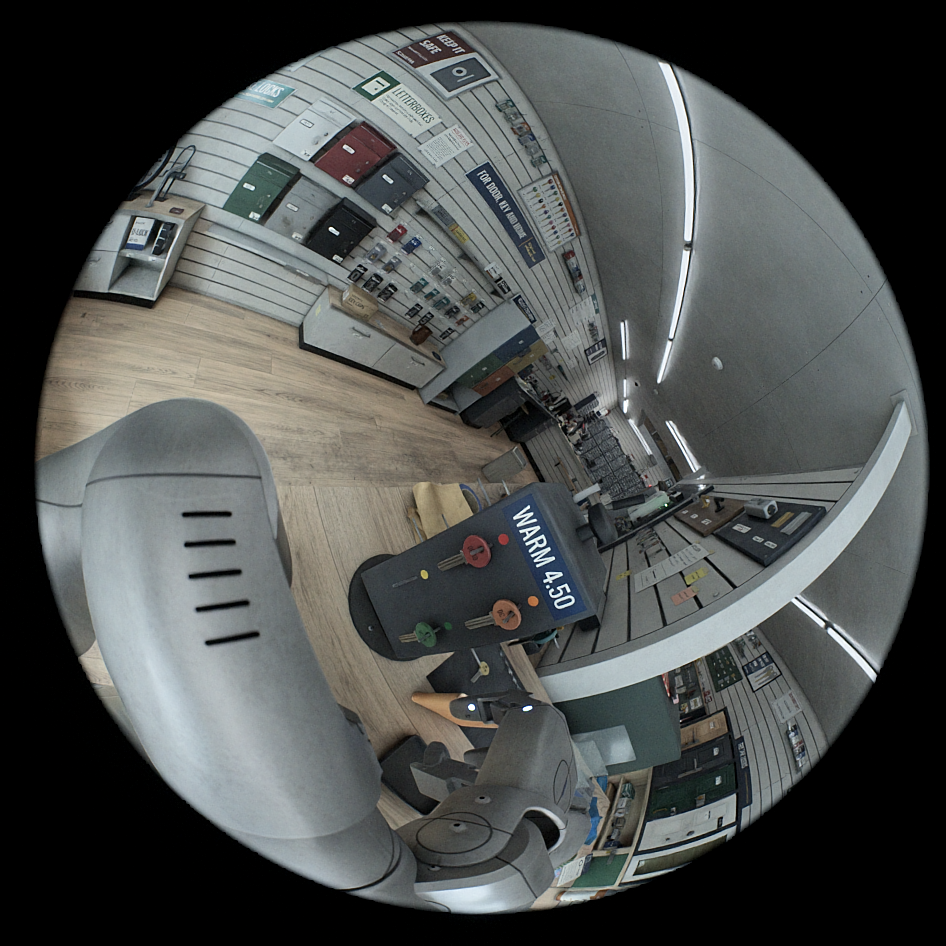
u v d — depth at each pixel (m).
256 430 1.137
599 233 1.732
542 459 5.089
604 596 0.911
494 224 1.632
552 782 0.066
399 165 0.867
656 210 0.893
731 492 1.110
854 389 0.292
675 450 4.054
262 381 1.276
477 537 0.226
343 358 1.993
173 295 0.702
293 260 1.179
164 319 0.657
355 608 0.308
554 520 0.217
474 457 3.250
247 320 1.284
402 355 2.249
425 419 2.750
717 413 1.894
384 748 0.205
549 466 5.019
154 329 0.594
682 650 0.424
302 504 0.330
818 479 0.425
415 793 0.171
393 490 0.504
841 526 0.228
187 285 0.783
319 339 1.662
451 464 2.716
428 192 1.211
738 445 1.735
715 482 1.593
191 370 0.838
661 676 0.553
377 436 1.996
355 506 0.410
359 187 0.912
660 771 0.981
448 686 0.345
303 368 1.627
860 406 0.279
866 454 0.289
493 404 3.321
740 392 1.349
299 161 0.591
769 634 1.738
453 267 1.919
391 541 0.435
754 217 0.346
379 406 2.203
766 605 0.334
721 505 0.991
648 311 2.071
